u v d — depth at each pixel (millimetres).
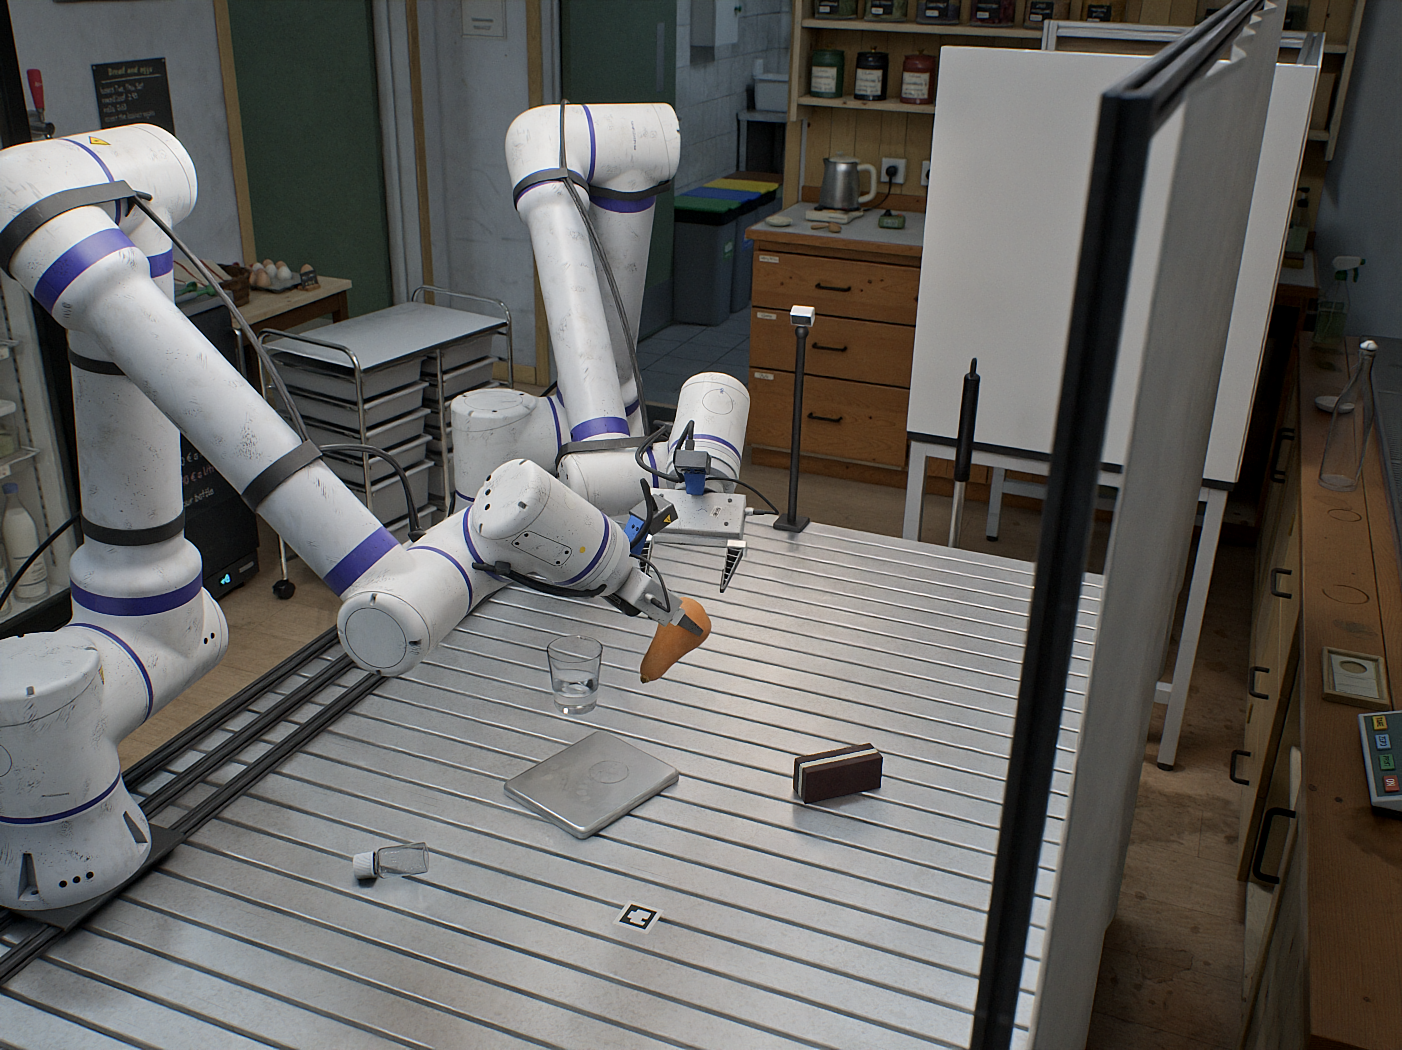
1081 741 628
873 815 1862
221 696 3486
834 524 4588
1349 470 2925
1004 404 3074
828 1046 1475
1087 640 2340
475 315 4030
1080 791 723
